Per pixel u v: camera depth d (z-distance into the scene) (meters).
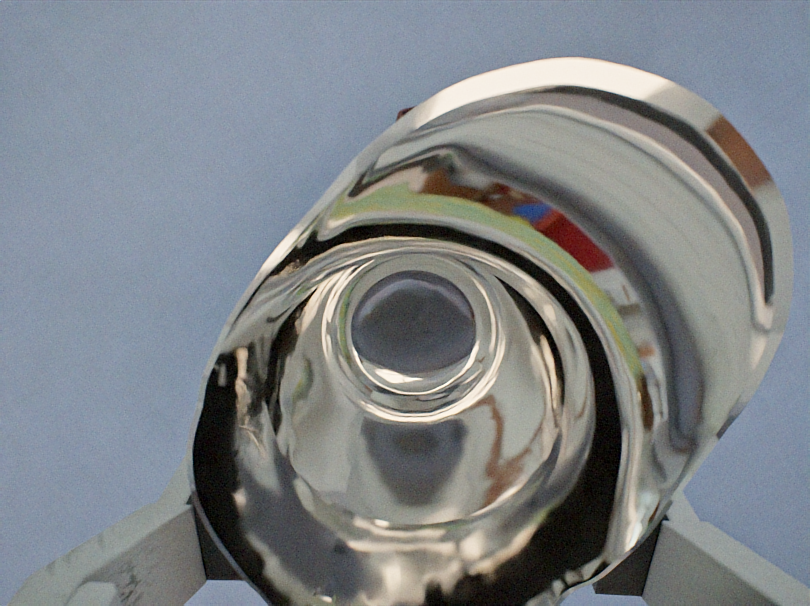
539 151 0.063
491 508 0.110
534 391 0.122
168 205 0.209
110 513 0.228
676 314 0.072
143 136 0.205
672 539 0.089
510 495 0.110
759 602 0.077
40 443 0.224
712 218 0.064
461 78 0.199
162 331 0.216
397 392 0.149
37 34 0.201
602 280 0.075
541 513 0.101
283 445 0.110
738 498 0.220
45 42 0.201
